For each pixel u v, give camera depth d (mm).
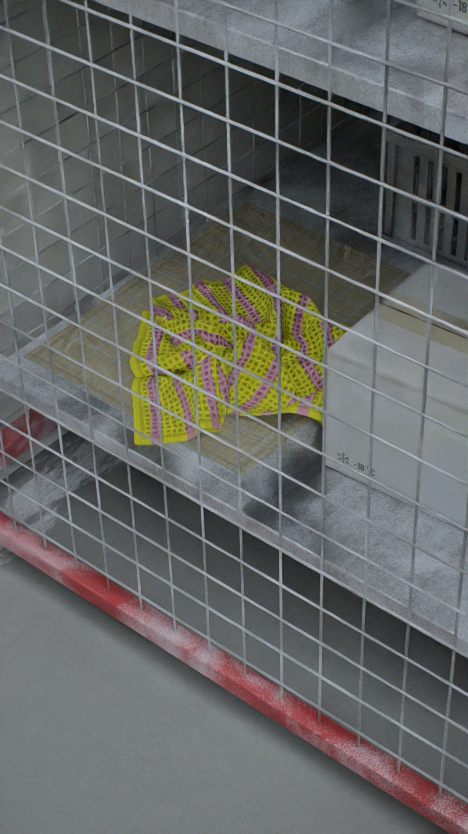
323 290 1989
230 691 1728
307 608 1888
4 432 2001
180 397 1811
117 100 1897
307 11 1347
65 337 1930
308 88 2310
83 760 1730
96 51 1922
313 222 2103
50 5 1829
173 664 1828
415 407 1608
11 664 1834
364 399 1648
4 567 1950
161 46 2013
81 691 1802
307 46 1301
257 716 1769
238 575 1930
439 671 1811
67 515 2015
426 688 1793
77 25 1878
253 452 1766
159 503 2028
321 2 1358
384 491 1709
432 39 1305
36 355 1905
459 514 1655
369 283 1997
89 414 1646
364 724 1757
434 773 1706
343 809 1674
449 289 1717
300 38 1311
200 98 2121
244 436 1787
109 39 1932
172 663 1829
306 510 1697
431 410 1596
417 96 1237
